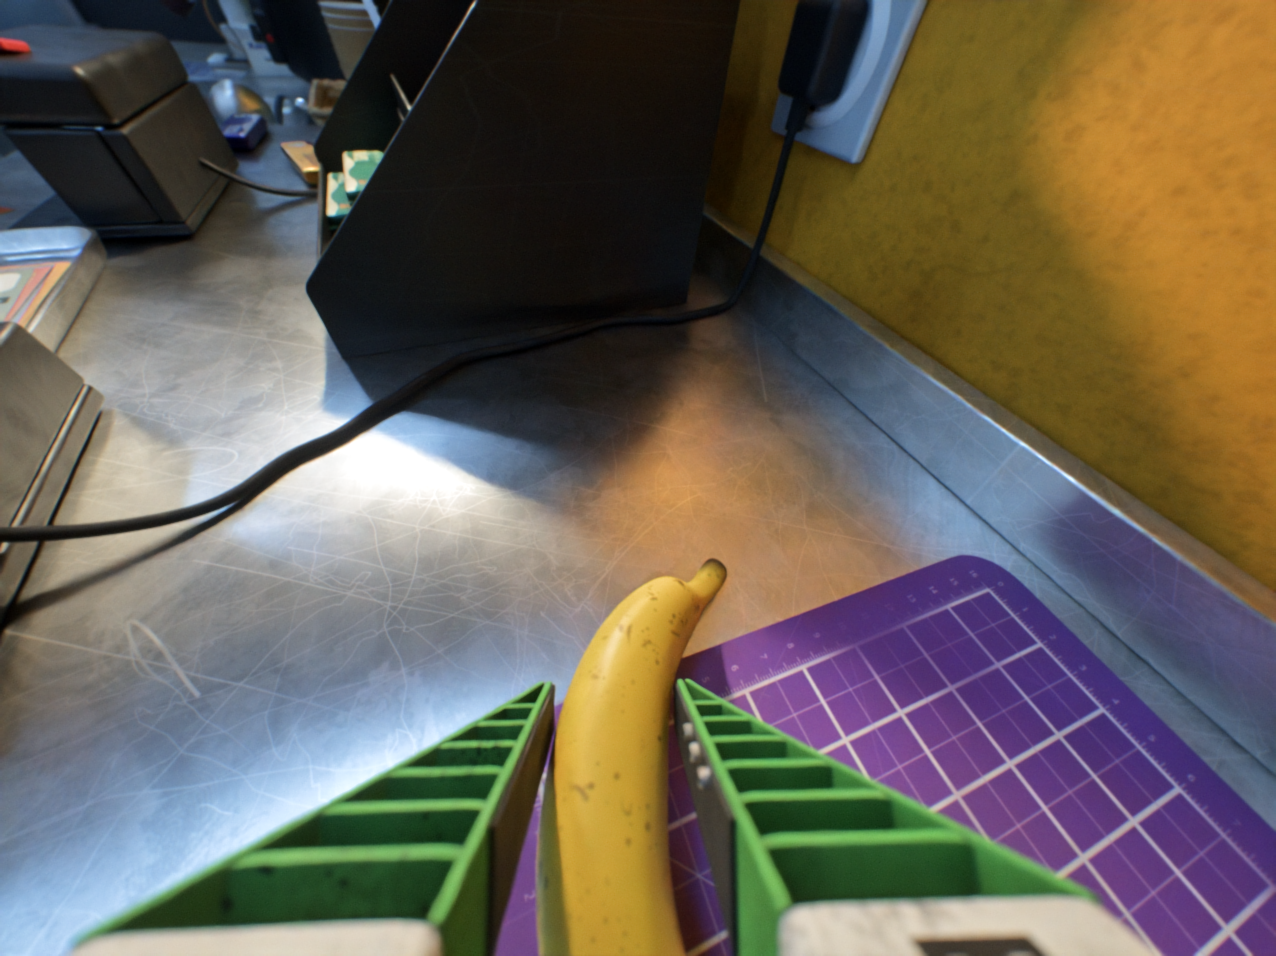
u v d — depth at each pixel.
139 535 0.175
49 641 0.147
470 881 0.055
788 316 0.299
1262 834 0.135
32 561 0.165
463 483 0.205
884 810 0.069
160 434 0.211
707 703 0.110
